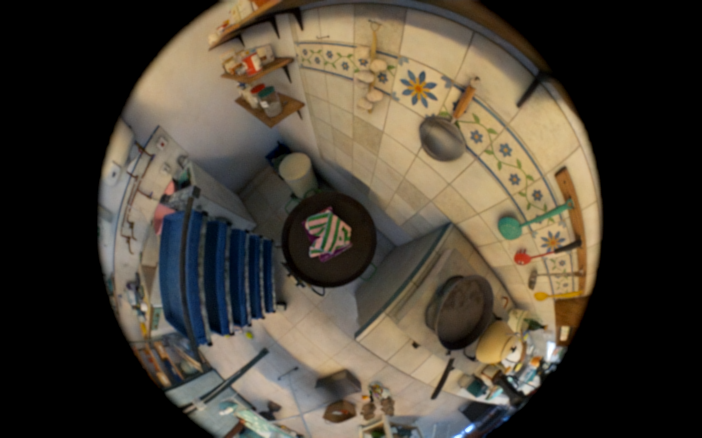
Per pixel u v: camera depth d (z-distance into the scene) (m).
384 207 1.034
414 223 0.874
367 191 1.048
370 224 0.775
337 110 0.597
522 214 0.265
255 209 1.594
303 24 0.225
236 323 0.641
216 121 0.832
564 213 0.108
